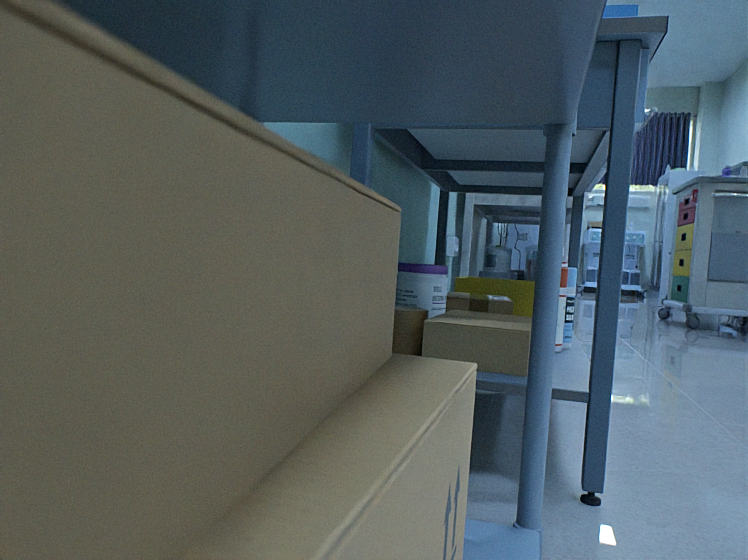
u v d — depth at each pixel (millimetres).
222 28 395
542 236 613
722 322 5118
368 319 262
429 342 1142
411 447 185
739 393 2035
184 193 99
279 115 645
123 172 83
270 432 149
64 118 71
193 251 104
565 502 997
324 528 124
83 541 80
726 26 6873
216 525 122
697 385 2130
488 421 1468
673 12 6597
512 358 1093
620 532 897
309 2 344
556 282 610
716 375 2371
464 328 1120
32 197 67
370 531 146
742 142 7766
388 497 161
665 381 2167
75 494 78
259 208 132
